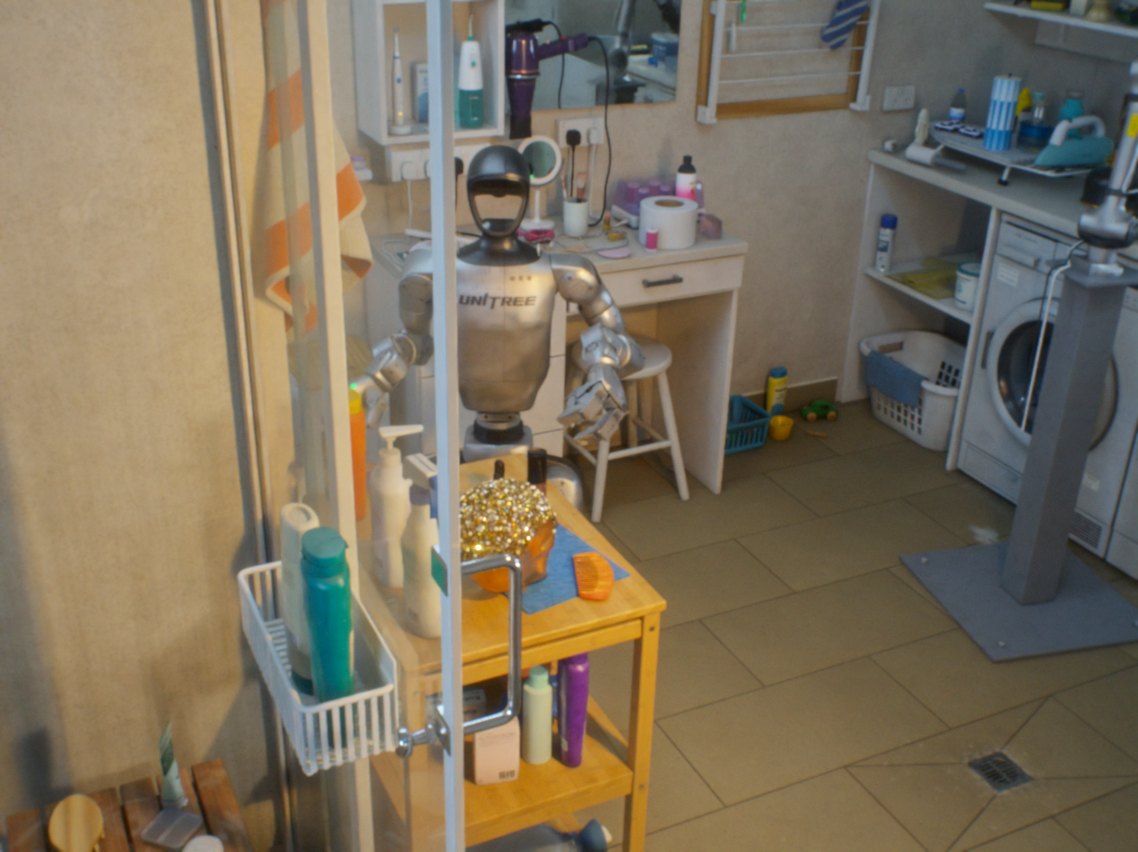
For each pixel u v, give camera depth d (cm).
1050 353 306.5
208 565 196.8
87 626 191.9
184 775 192.3
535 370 230.1
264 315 184.9
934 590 333.7
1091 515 350.7
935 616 324.9
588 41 329.0
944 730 284.1
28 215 164.2
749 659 306.2
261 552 196.5
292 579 125.7
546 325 226.5
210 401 185.8
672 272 337.8
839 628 319.0
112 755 203.1
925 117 390.1
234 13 166.0
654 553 349.3
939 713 289.4
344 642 118.3
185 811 185.4
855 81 390.2
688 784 266.1
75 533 184.9
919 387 399.7
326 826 252.5
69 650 192.2
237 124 168.3
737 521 366.4
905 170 389.5
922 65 400.6
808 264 413.2
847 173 405.0
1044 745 280.3
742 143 382.5
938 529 365.1
